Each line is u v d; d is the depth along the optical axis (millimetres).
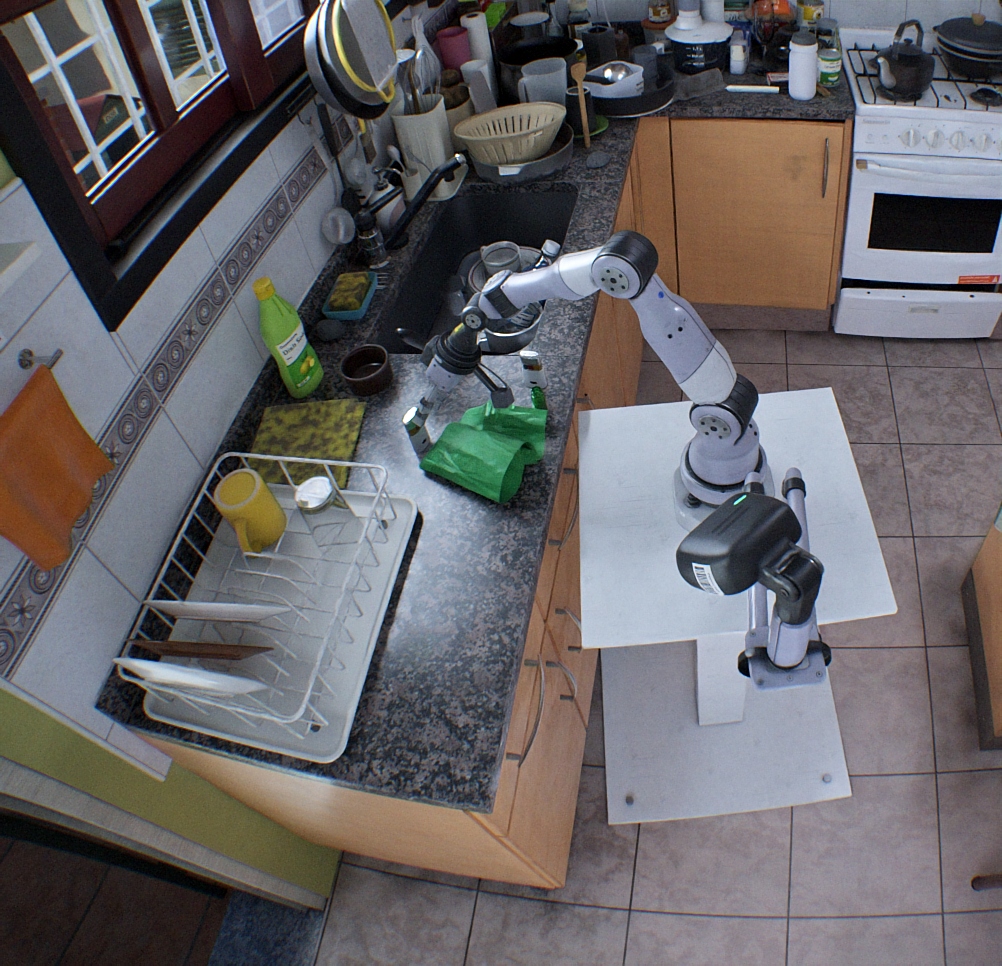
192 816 1005
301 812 1066
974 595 1756
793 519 563
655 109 1961
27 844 1445
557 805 1242
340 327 1410
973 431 2254
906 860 1402
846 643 1805
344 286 1464
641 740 1653
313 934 1327
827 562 1058
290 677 918
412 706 894
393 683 918
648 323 913
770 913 1352
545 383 1281
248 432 1222
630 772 1598
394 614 992
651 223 2304
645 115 2034
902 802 1500
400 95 1818
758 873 1420
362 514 1111
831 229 2221
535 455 1142
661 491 1167
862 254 2298
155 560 989
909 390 2394
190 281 1081
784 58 2115
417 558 1056
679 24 2061
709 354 930
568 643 1348
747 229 2270
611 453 1227
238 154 1164
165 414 1027
